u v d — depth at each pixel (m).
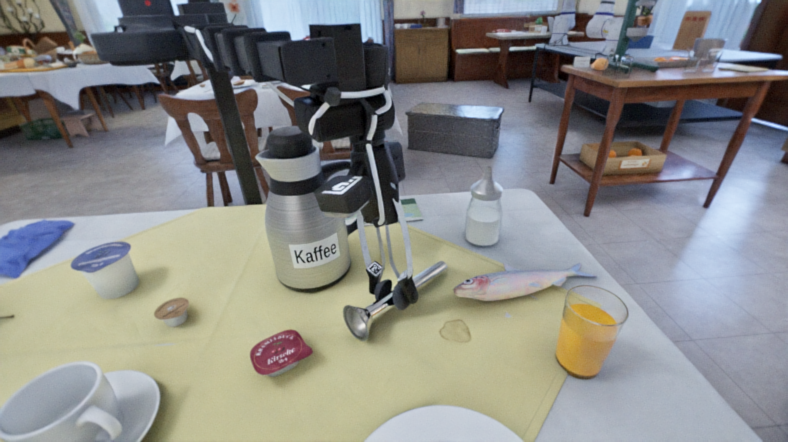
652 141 3.333
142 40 0.574
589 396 0.405
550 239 0.677
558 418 0.384
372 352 0.465
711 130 3.557
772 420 1.107
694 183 2.546
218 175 2.247
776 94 3.569
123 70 3.729
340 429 0.380
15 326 0.525
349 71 0.345
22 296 0.582
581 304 0.429
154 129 4.233
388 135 3.746
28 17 5.783
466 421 0.365
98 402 0.346
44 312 0.548
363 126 0.387
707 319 1.463
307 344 0.479
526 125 3.902
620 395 0.405
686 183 2.550
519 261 0.622
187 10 0.669
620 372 0.430
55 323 0.527
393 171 0.436
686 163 2.307
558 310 0.519
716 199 2.333
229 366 0.453
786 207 2.217
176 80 6.242
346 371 0.441
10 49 3.638
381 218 0.421
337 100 0.340
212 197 2.013
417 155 3.207
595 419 0.382
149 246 0.698
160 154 3.449
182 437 0.378
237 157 0.844
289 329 0.476
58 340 0.499
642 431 0.370
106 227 0.769
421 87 5.979
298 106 0.392
